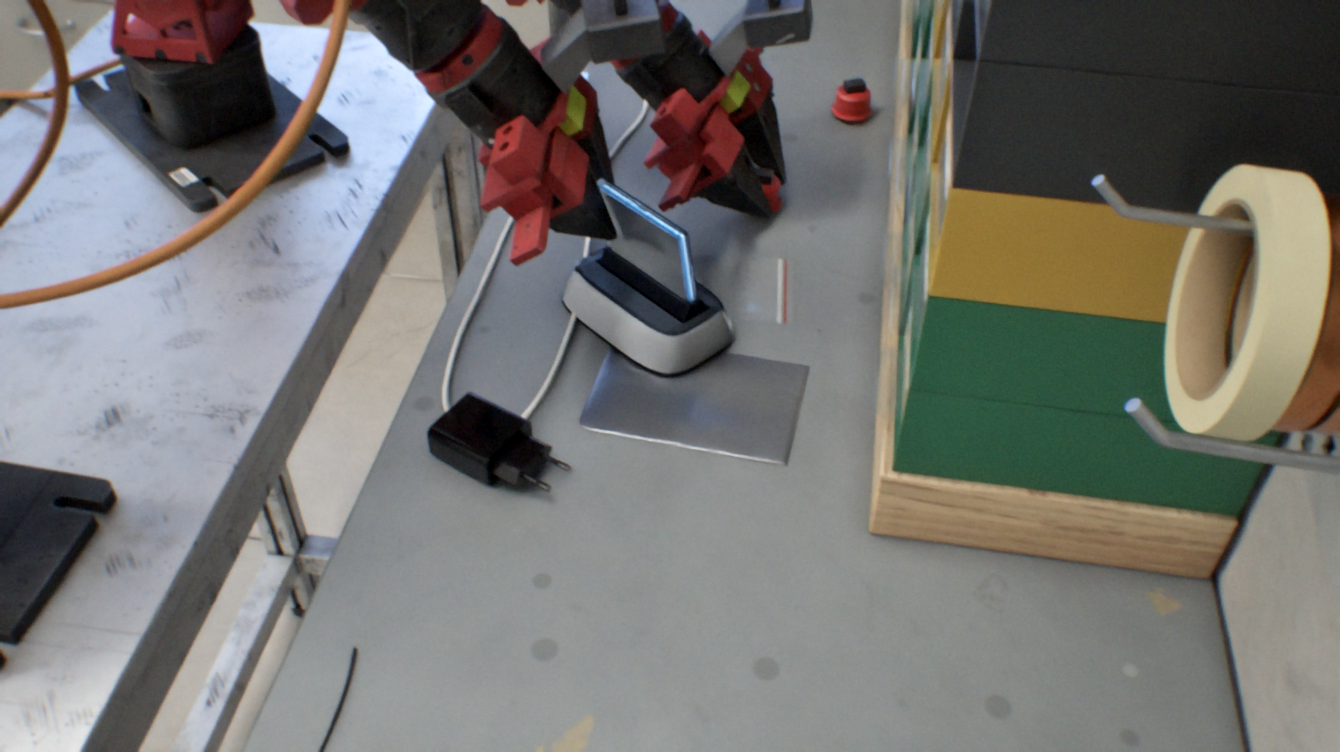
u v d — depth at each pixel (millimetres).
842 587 665
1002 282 563
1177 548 659
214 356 763
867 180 945
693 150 829
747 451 735
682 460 731
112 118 940
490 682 619
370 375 1995
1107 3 466
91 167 910
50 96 959
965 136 515
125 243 844
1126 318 566
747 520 698
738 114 894
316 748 591
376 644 635
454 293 840
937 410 624
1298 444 531
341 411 1934
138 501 678
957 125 565
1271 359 415
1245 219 473
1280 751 567
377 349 2040
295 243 847
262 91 924
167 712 1545
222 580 699
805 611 654
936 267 563
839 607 656
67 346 768
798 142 982
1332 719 520
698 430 746
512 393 770
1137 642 643
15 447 705
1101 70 485
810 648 637
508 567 672
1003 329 582
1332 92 475
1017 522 666
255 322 787
